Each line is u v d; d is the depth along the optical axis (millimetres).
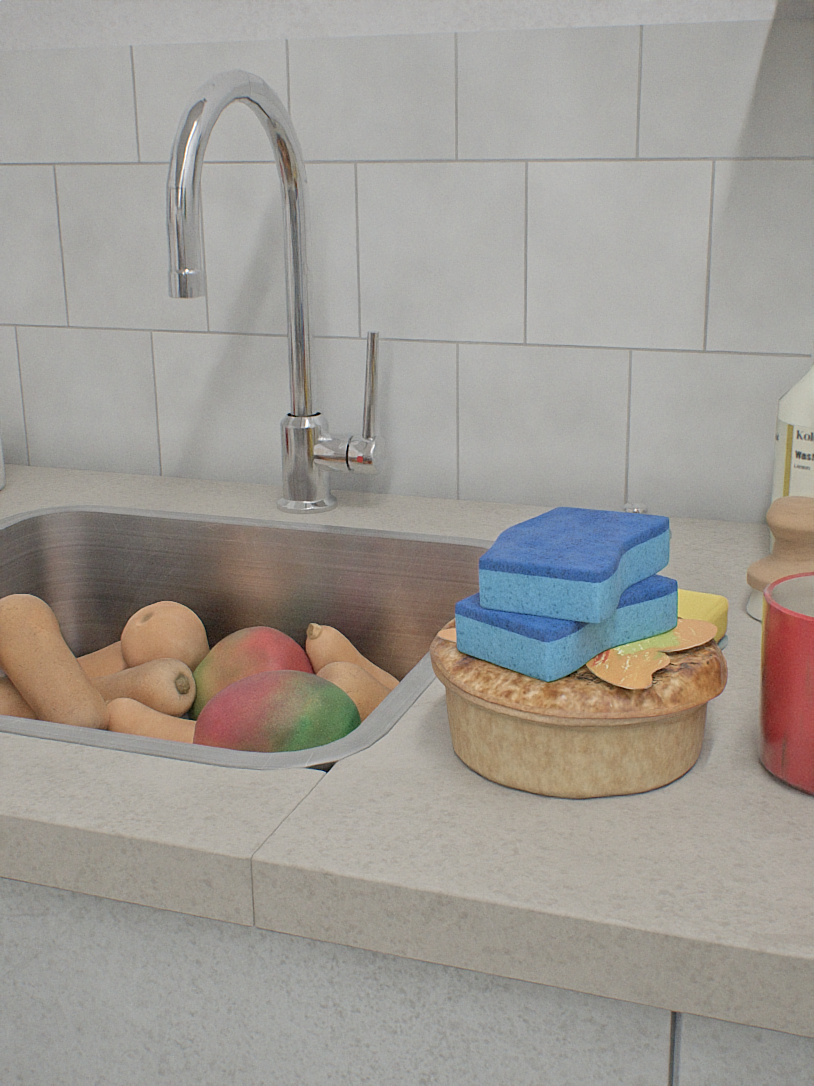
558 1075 614
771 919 552
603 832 622
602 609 630
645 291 1087
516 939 570
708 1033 581
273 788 669
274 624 1134
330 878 594
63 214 1248
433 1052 634
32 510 1173
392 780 675
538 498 1167
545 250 1105
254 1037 669
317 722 882
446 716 749
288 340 1132
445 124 1104
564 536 678
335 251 1167
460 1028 625
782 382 1070
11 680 1027
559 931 562
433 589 1078
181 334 1241
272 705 880
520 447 1160
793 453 967
